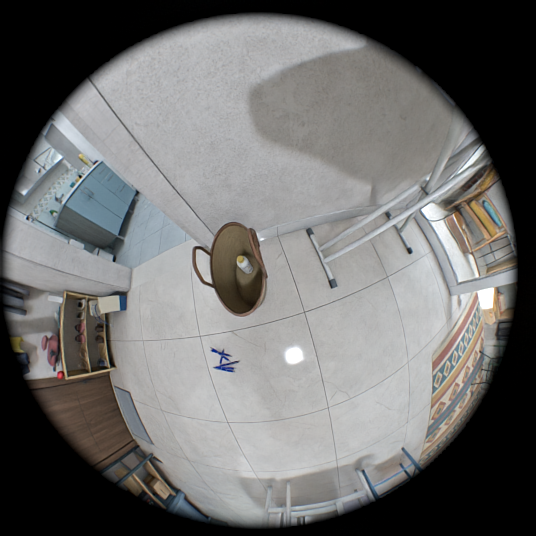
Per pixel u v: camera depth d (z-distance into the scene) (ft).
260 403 1.522
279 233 2.324
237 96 0.401
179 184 0.960
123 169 0.658
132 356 2.061
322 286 1.986
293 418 1.333
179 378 1.809
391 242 1.958
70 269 1.014
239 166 0.992
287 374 1.645
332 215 2.089
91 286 1.720
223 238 1.678
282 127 0.682
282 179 1.246
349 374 1.446
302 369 1.634
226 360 1.848
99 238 2.632
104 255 2.800
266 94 0.409
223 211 1.512
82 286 1.522
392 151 0.759
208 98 0.369
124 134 0.317
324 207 1.874
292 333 1.845
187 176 0.918
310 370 1.606
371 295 1.775
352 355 1.546
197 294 2.285
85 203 1.623
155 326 2.220
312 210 1.905
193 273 2.435
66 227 1.361
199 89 0.291
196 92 0.304
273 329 1.910
